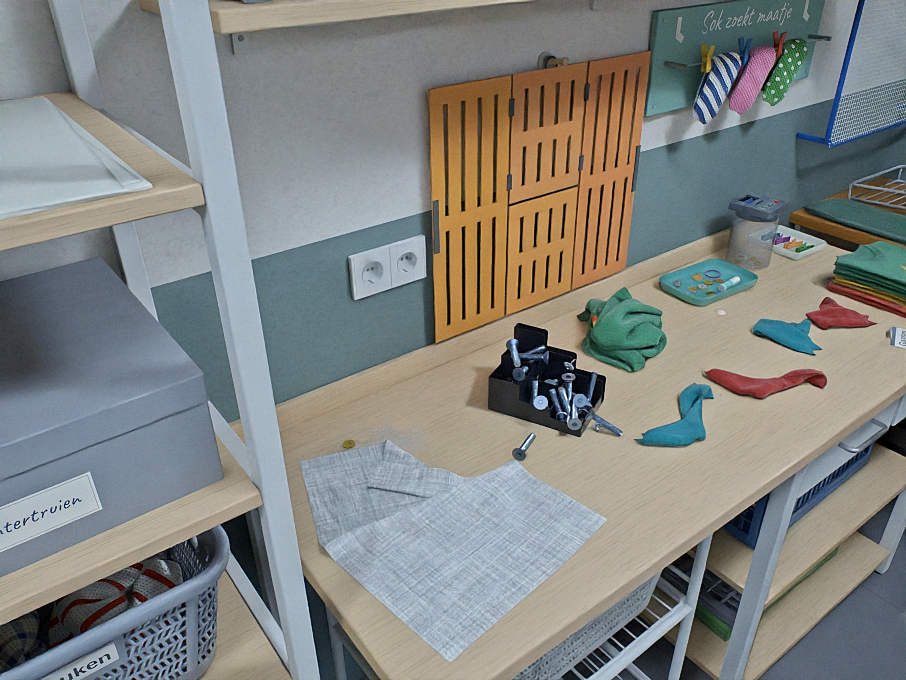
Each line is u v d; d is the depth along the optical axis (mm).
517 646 901
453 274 1359
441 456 1212
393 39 1118
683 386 1375
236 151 1041
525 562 1013
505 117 1282
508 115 1285
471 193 1306
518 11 1235
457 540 1050
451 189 1275
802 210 2082
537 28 1274
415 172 1242
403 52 1137
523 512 1096
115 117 839
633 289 1720
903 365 1426
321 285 1220
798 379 1356
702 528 1067
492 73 1255
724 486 1140
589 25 1342
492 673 870
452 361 1462
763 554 1418
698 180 1744
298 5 748
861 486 1800
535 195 1405
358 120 1137
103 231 976
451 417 1303
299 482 1162
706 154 1721
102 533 691
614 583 981
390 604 956
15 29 830
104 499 678
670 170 1663
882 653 1853
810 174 2055
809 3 1694
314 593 1518
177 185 571
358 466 1190
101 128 722
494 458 1205
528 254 1459
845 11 1829
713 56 1563
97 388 669
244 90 1013
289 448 1235
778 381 1350
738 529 1641
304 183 1126
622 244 1630
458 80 1219
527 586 978
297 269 1180
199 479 735
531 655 903
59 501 651
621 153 1505
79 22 829
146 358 712
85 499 666
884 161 2302
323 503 1119
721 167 1780
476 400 1346
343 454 1217
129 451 675
